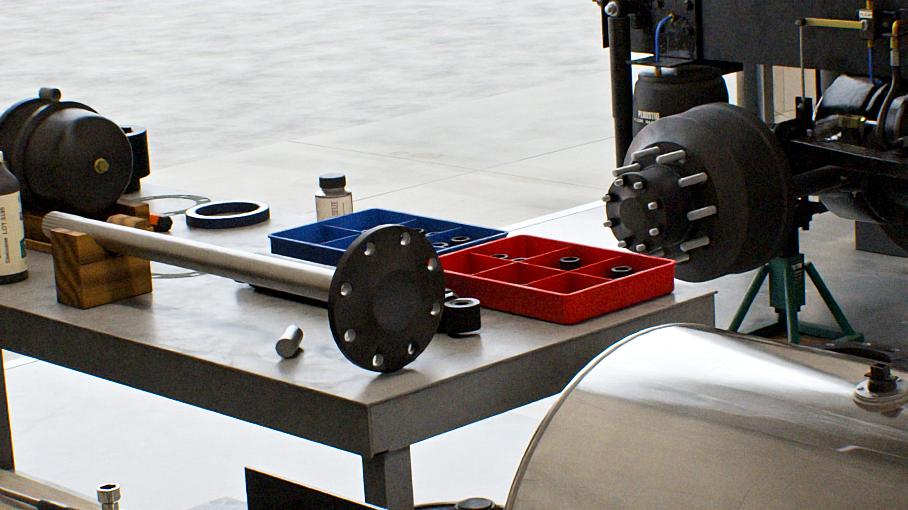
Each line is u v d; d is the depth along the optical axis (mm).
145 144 4707
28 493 5101
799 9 6216
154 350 3559
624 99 6640
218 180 9397
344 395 3235
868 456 2829
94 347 3684
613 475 3039
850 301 7009
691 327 3304
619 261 3747
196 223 4344
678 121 6050
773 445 2919
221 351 3496
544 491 3103
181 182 9402
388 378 3304
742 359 3122
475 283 3651
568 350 3461
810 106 6176
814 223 8035
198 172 9586
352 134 10221
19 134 4217
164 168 9714
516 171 9214
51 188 4181
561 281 3659
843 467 2834
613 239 7982
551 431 3149
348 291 3259
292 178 9346
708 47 6481
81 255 3773
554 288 3650
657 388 3110
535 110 10534
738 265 6059
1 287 3978
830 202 6602
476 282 3649
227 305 3765
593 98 10751
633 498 2999
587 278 3641
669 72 6573
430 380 3281
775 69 8932
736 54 6411
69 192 4183
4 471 5262
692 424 3018
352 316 3264
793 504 2838
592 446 3088
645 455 3025
